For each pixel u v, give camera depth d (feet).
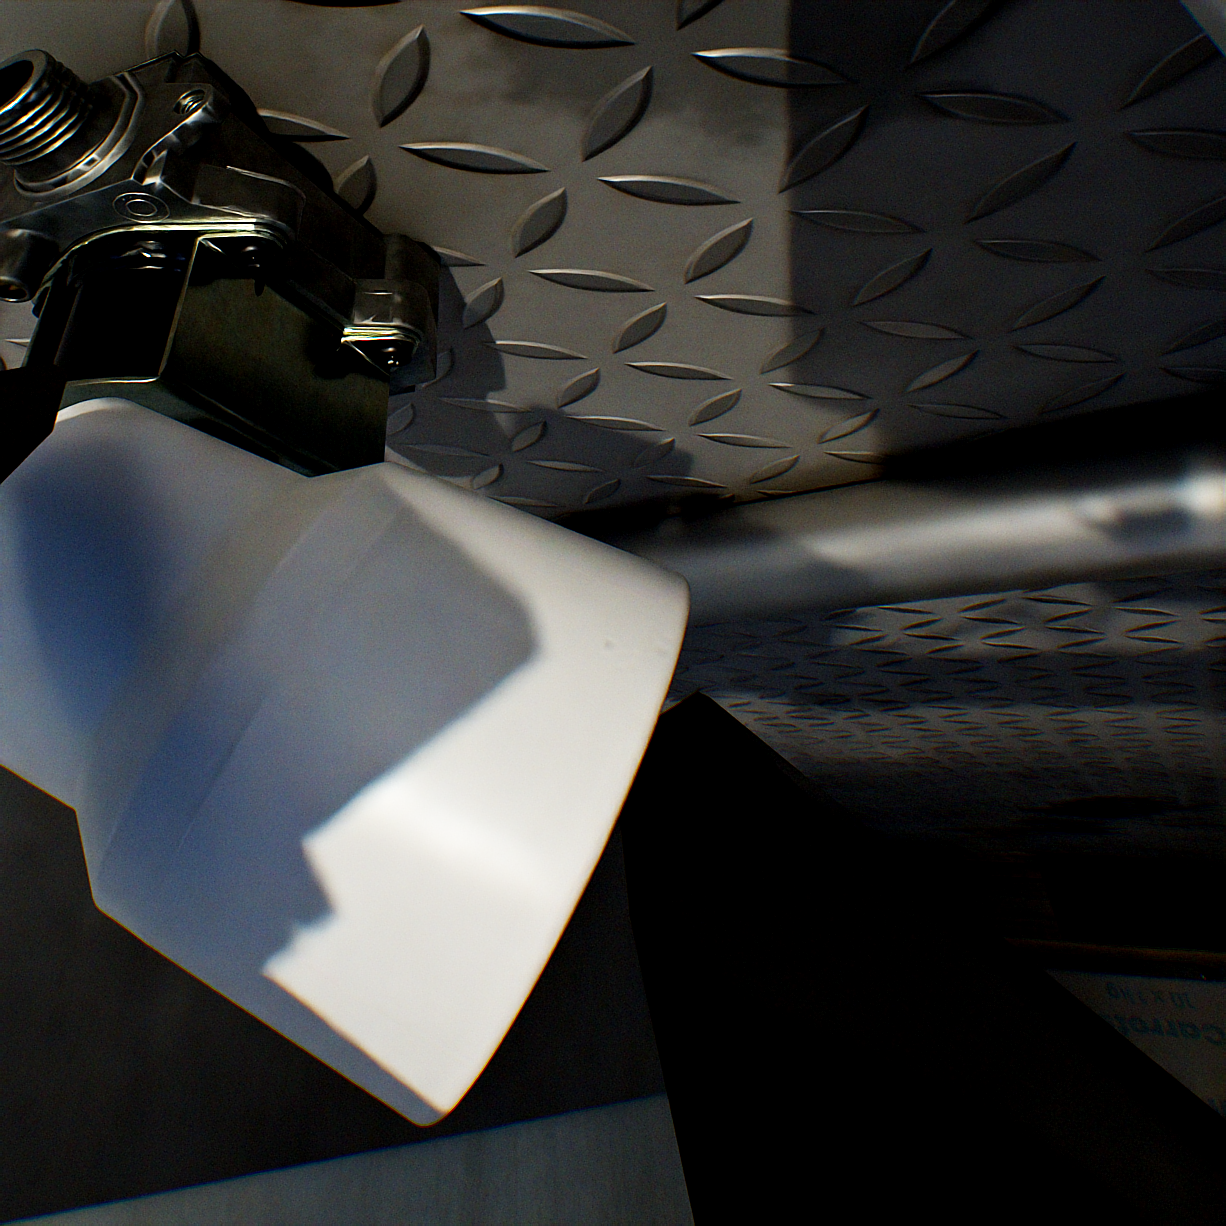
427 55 0.591
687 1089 0.220
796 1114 0.202
